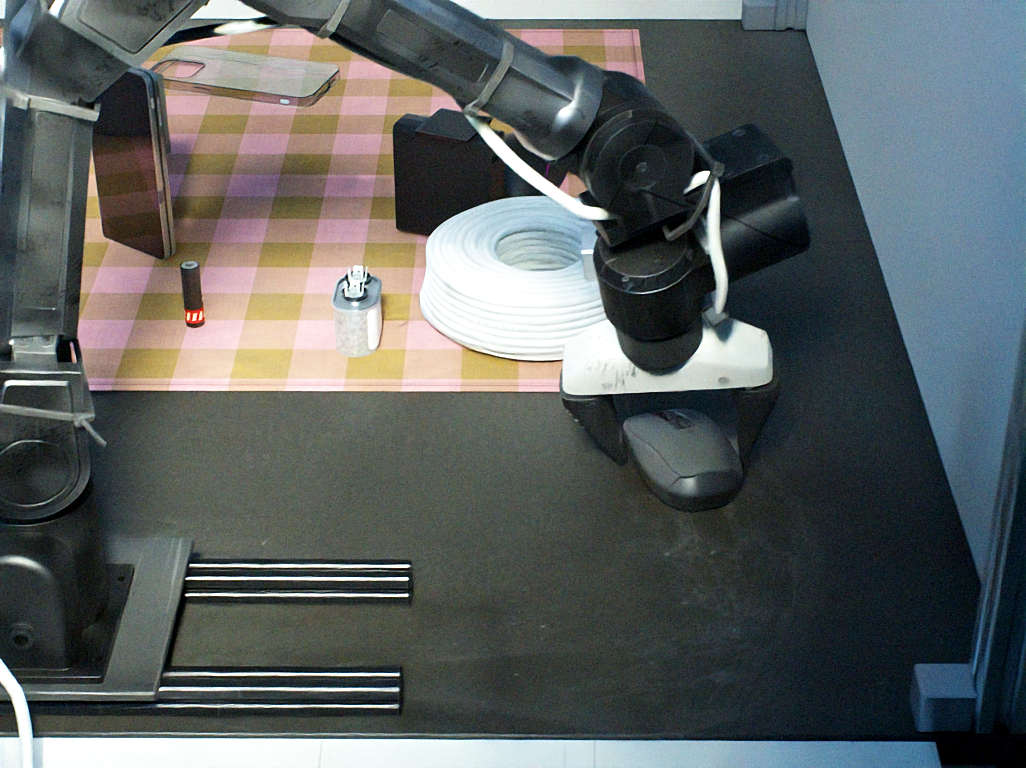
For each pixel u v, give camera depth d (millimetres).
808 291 1453
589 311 1337
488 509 1219
